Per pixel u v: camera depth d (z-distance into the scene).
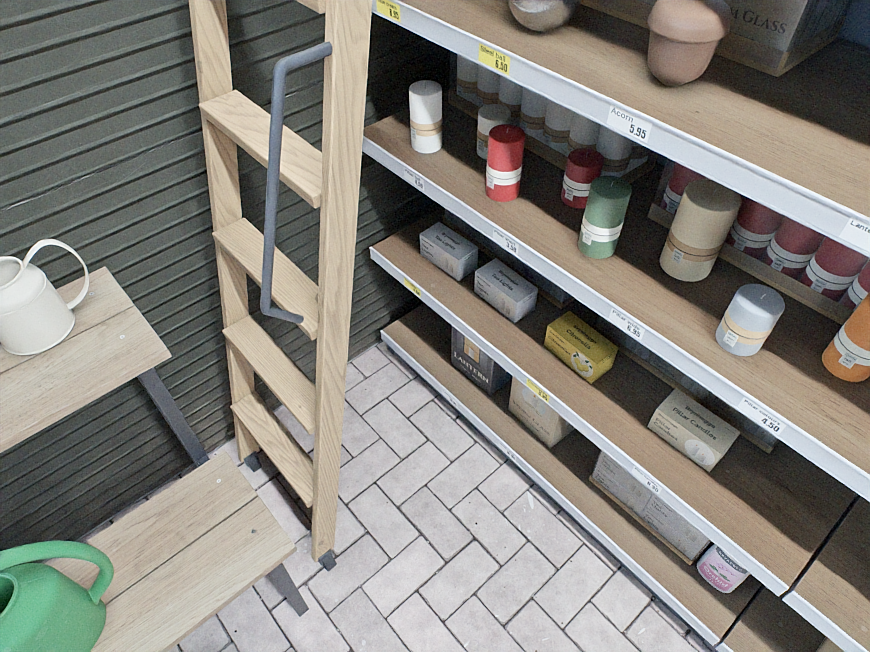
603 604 1.529
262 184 1.398
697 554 1.467
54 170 1.080
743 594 1.407
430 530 1.661
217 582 1.169
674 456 1.245
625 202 1.025
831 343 0.934
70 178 1.106
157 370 1.505
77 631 1.044
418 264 1.635
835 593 1.064
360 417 1.905
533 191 1.251
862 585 1.073
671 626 1.499
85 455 1.505
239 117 1.009
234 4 1.125
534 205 1.220
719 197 0.974
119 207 1.199
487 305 1.531
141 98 1.109
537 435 1.687
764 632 1.353
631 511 1.523
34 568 1.001
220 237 1.200
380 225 1.757
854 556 1.106
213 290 1.479
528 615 1.514
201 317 1.502
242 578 1.174
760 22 0.845
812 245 0.987
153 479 1.725
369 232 1.743
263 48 1.212
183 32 1.093
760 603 1.393
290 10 1.204
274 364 1.312
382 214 1.736
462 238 1.590
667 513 1.415
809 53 0.893
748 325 0.911
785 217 0.998
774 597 1.402
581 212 1.203
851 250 0.931
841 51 0.911
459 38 0.985
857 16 0.912
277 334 1.727
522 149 1.156
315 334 1.044
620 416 1.310
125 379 1.065
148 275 1.332
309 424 1.211
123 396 1.479
